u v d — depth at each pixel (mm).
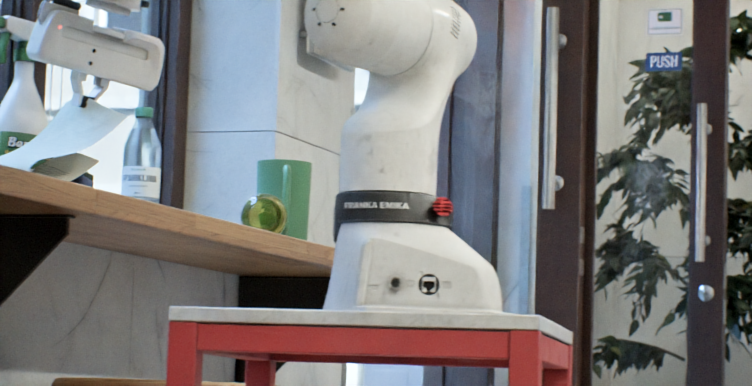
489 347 2209
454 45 2467
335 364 4503
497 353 2207
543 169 4498
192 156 4244
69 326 3361
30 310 3241
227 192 4210
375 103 2450
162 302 3690
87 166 2896
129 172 3584
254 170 4196
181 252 3473
